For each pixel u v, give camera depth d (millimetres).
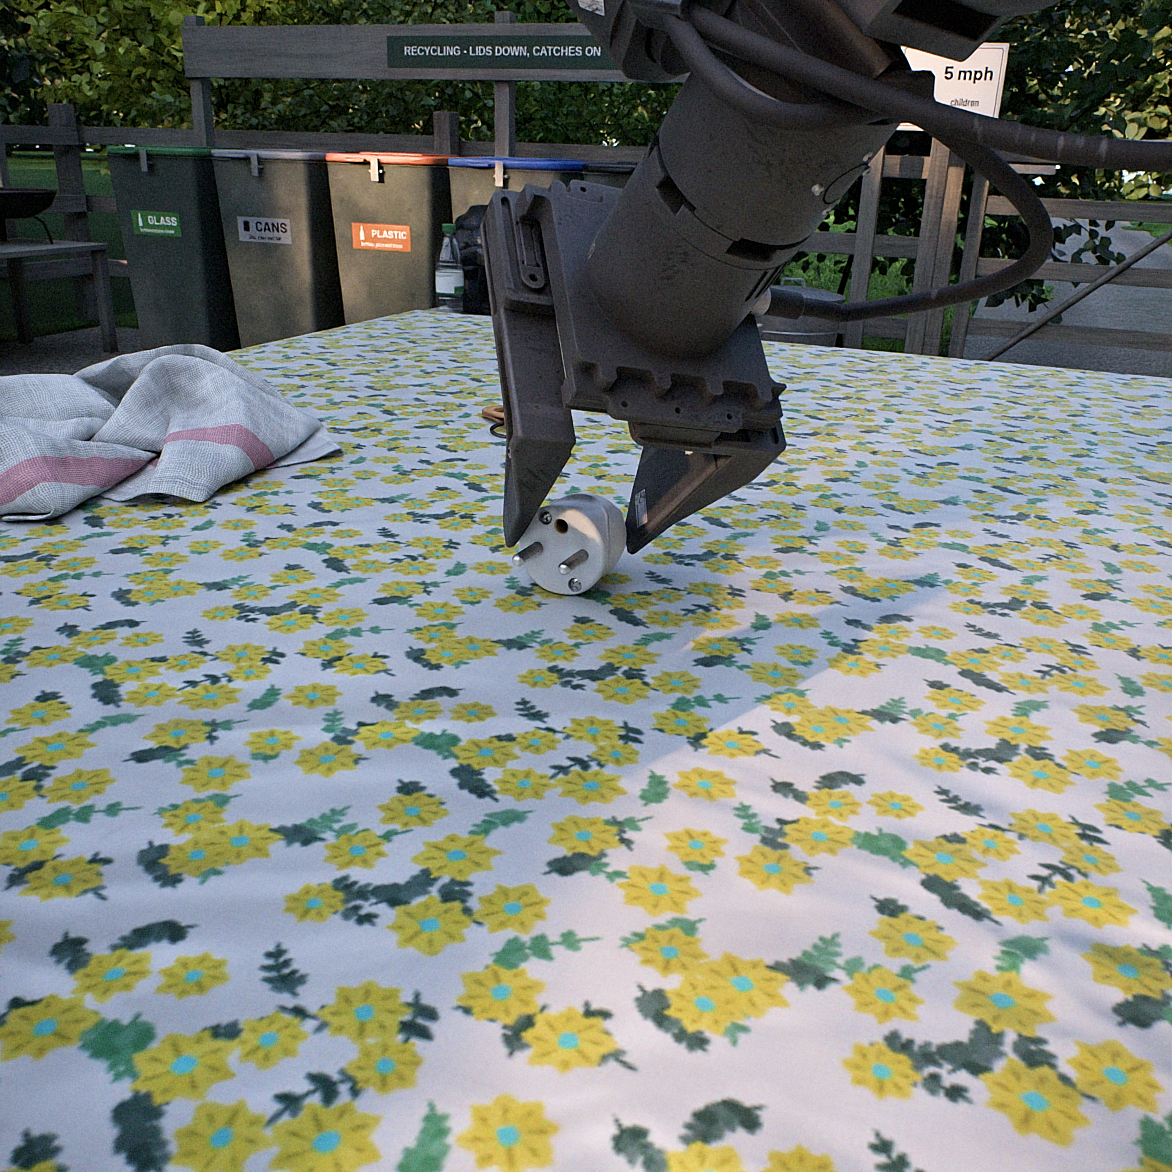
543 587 430
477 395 773
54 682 346
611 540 423
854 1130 196
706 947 240
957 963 238
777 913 252
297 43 5003
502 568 454
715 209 316
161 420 573
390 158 4332
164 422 575
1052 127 4504
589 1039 214
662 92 4864
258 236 4683
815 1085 205
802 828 284
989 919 252
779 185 304
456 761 310
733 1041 215
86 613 397
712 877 264
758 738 328
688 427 370
